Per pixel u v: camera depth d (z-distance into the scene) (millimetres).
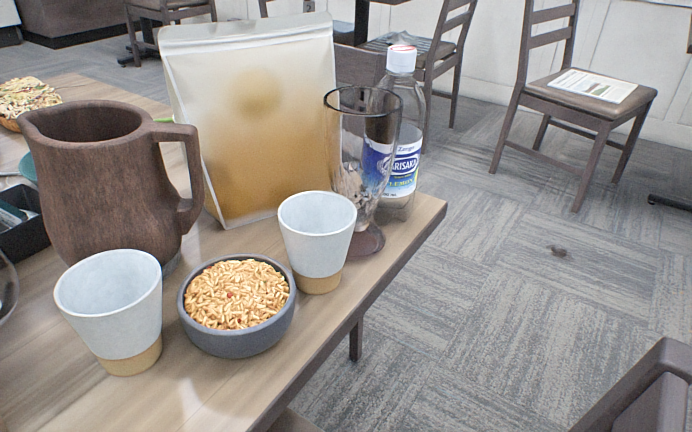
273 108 561
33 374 416
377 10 3218
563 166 1986
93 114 482
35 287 504
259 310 418
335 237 455
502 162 2389
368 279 533
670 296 1620
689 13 2336
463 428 1191
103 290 423
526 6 1864
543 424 1208
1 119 795
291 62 570
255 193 589
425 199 677
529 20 1878
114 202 436
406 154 558
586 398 1276
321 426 1181
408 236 603
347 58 940
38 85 883
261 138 563
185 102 523
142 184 449
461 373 1328
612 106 1792
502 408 1242
